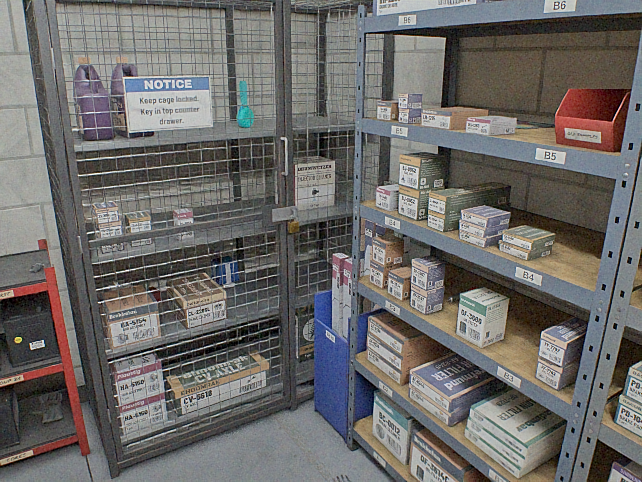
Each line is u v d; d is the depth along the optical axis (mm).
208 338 2729
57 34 1477
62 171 1588
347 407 2129
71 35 1995
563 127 1124
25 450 1966
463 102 1887
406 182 1606
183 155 2379
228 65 2343
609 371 1084
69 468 2031
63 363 1950
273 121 2388
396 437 1922
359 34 1629
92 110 1747
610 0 952
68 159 1590
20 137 1999
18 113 1972
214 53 2325
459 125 1422
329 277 2632
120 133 1891
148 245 1912
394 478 1900
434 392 1647
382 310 2078
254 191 2633
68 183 1608
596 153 1033
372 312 2050
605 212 1490
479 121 1311
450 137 1375
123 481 1972
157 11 2142
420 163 1537
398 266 1831
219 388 2277
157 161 2323
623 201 999
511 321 1590
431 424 1654
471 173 1914
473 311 1439
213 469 2043
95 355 1811
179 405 2190
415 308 1669
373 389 2185
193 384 2219
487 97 1790
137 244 1897
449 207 1469
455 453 1694
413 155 1592
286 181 2040
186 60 2265
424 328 1605
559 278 1159
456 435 1579
